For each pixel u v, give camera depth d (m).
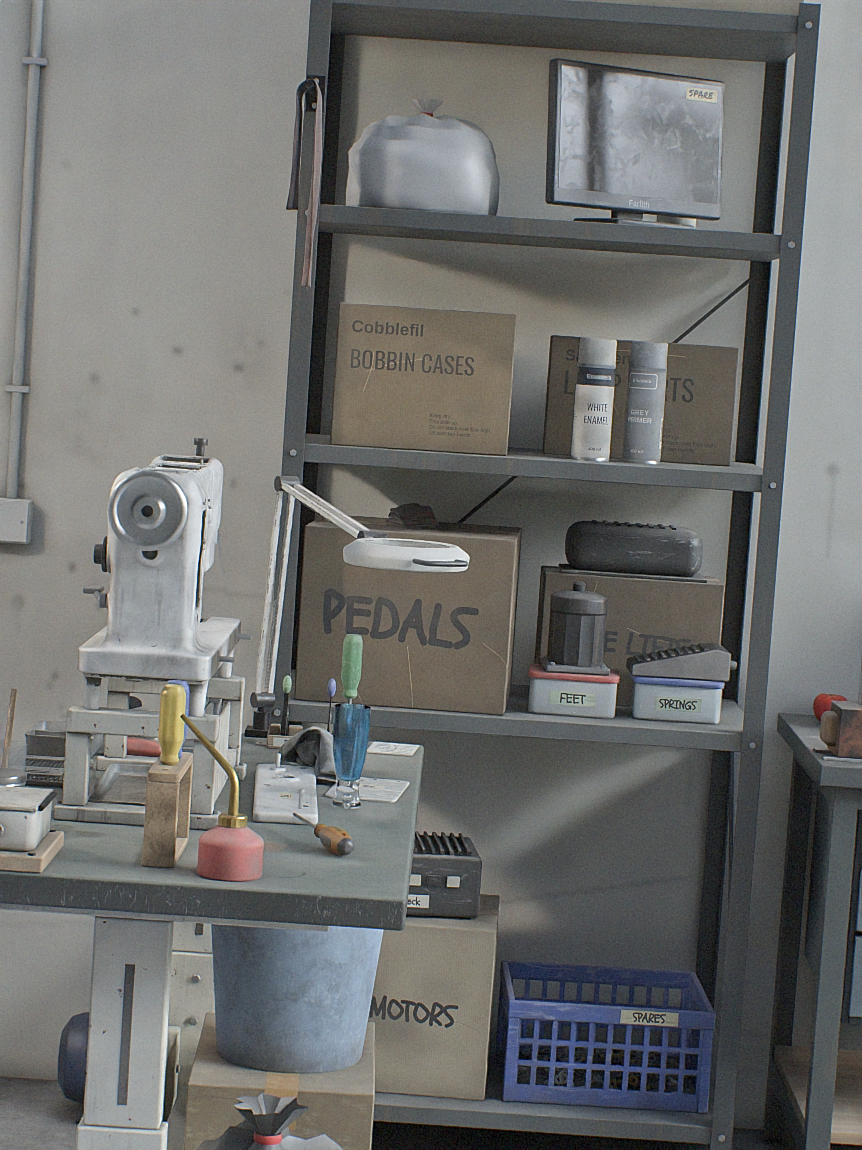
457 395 4.419
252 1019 3.856
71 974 4.962
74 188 4.833
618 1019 4.536
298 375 4.377
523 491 4.869
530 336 4.844
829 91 4.796
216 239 4.837
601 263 4.830
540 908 4.936
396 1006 4.539
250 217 4.833
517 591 4.737
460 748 4.912
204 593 4.895
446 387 4.417
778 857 4.921
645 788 4.913
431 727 4.429
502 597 4.436
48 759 3.871
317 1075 3.858
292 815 3.563
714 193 4.613
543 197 4.821
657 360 4.487
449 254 4.833
